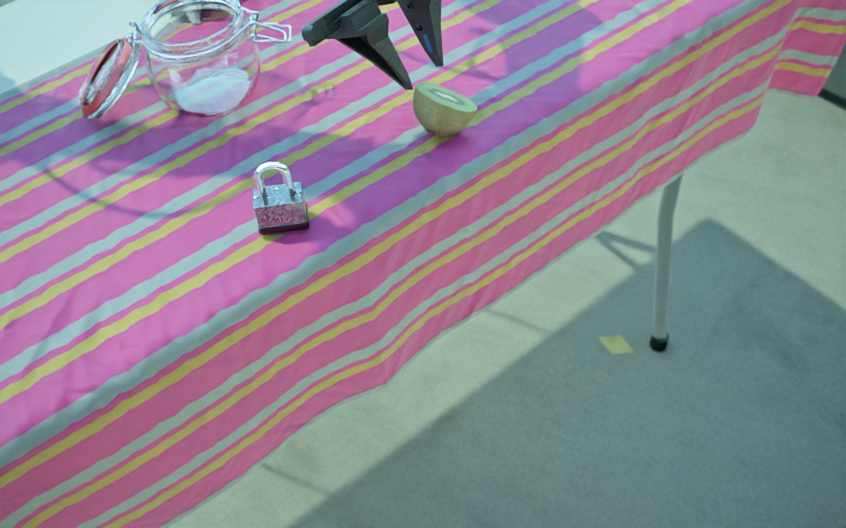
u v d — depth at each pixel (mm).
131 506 693
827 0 990
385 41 684
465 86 805
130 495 682
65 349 621
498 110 778
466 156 738
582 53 831
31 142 788
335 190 719
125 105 817
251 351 676
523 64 823
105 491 659
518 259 874
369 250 698
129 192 732
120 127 794
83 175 751
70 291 659
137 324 633
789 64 1075
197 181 736
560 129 782
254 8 920
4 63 883
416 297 793
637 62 820
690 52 859
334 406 817
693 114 945
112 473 650
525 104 781
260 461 780
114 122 800
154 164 755
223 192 725
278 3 924
